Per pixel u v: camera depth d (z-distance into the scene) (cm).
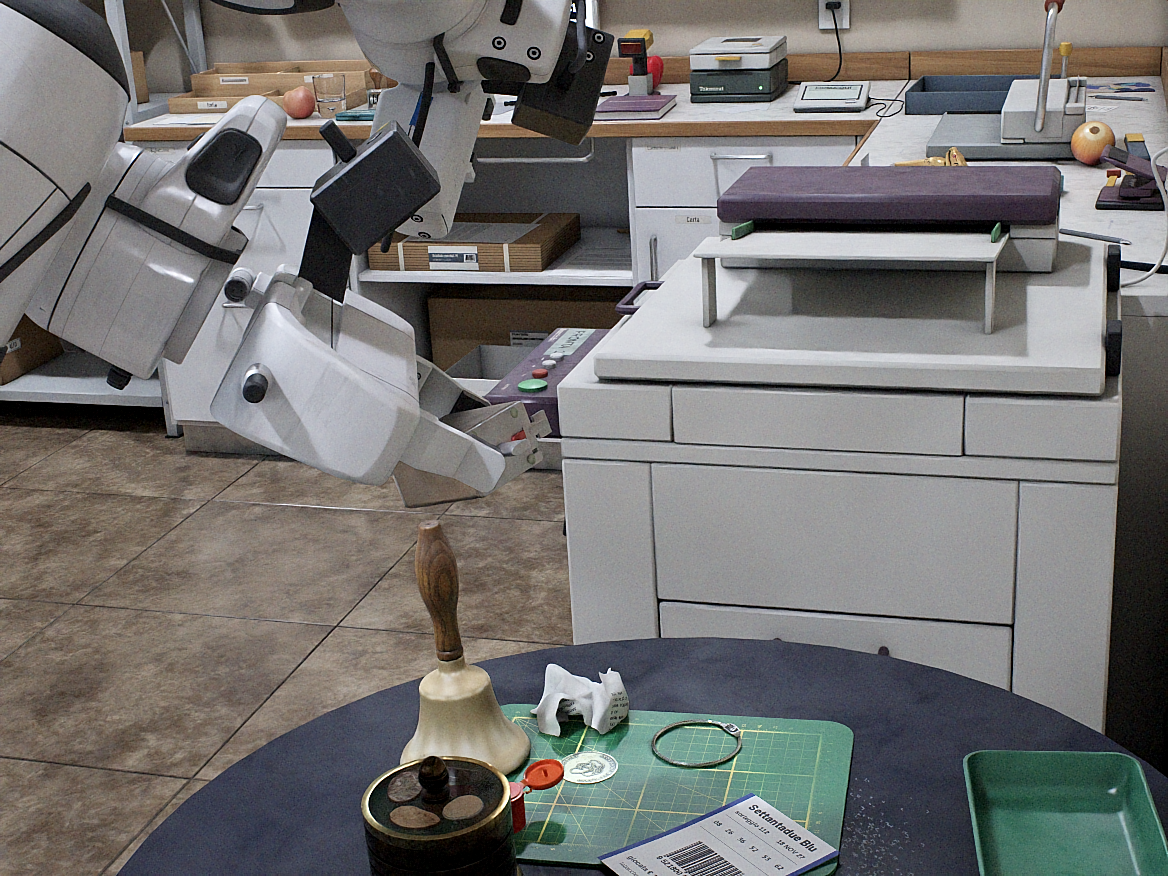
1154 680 245.8
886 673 114.2
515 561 380.3
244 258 431.1
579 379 190.1
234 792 104.5
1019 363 175.0
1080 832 94.4
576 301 454.2
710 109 400.8
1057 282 204.2
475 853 88.1
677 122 386.1
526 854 95.8
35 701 329.3
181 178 68.7
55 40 59.7
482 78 100.6
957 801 98.8
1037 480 177.2
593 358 187.7
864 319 193.8
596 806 100.2
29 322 502.7
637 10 443.5
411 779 92.5
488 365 463.8
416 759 104.6
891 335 187.2
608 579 195.5
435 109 103.6
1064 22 414.3
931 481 180.3
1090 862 91.6
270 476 441.6
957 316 192.8
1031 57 417.7
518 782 103.2
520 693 114.5
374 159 69.4
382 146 69.3
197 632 354.7
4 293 60.1
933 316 193.3
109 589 378.4
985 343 182.3
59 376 497.4
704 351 185.5
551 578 370.4
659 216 395.7
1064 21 414.2
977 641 185.0
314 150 415.3
